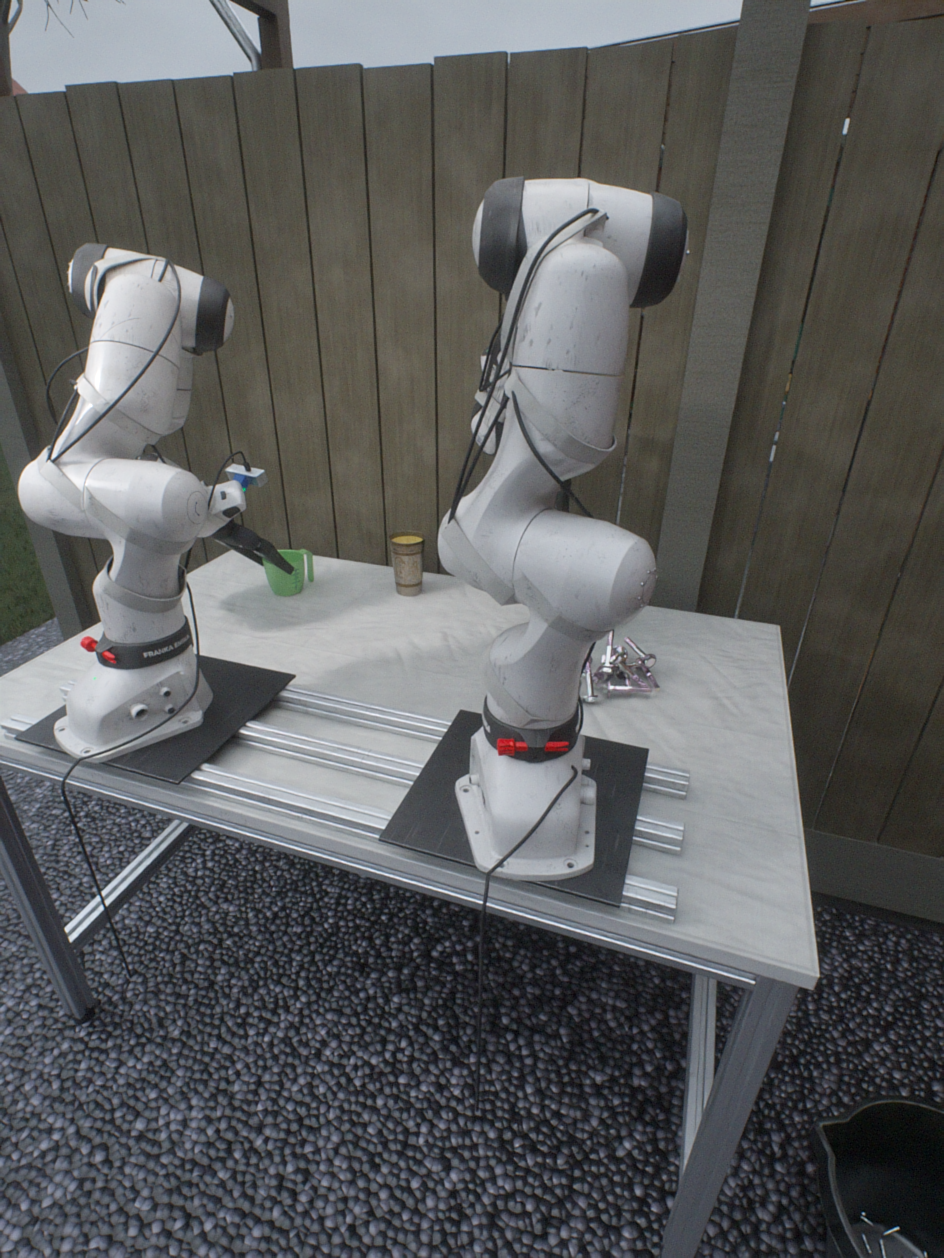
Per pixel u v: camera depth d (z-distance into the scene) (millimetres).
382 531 1737
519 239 651
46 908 1322
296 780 970
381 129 1323
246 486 1344
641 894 762
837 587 1436
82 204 1597
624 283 619
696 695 1175
